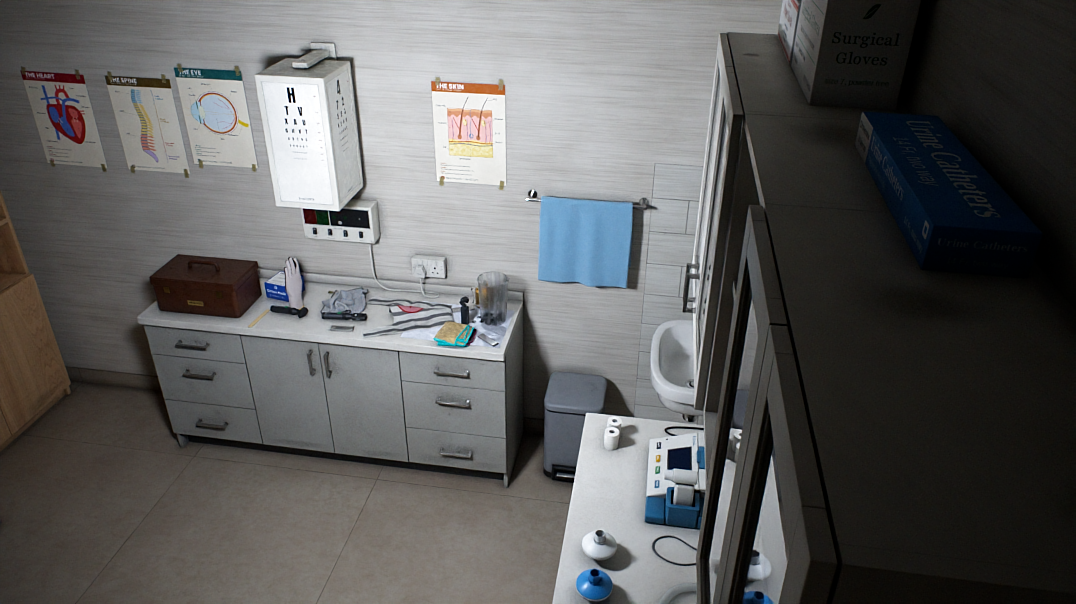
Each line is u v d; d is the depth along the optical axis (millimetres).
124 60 3273
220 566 3148
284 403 3490
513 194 3278
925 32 1352
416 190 3343
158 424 3911
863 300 812
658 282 3367
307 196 3062
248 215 3541
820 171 1134
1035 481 581
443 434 3425
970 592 507
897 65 1366
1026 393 675
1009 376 697
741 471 881
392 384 3336
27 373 3796
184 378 3516
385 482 3570
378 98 3172
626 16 2864
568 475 3533
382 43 3060
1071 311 796
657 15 2845
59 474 3597
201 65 3228
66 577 3095
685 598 1982
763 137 1264
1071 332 761
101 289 3888
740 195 1429
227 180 3471
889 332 759
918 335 754
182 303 3358
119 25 3202
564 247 3273
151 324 3361
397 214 3414
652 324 3474
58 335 4085
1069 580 503
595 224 3196
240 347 3375
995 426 636
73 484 3542
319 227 3408
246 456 3713
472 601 3013
